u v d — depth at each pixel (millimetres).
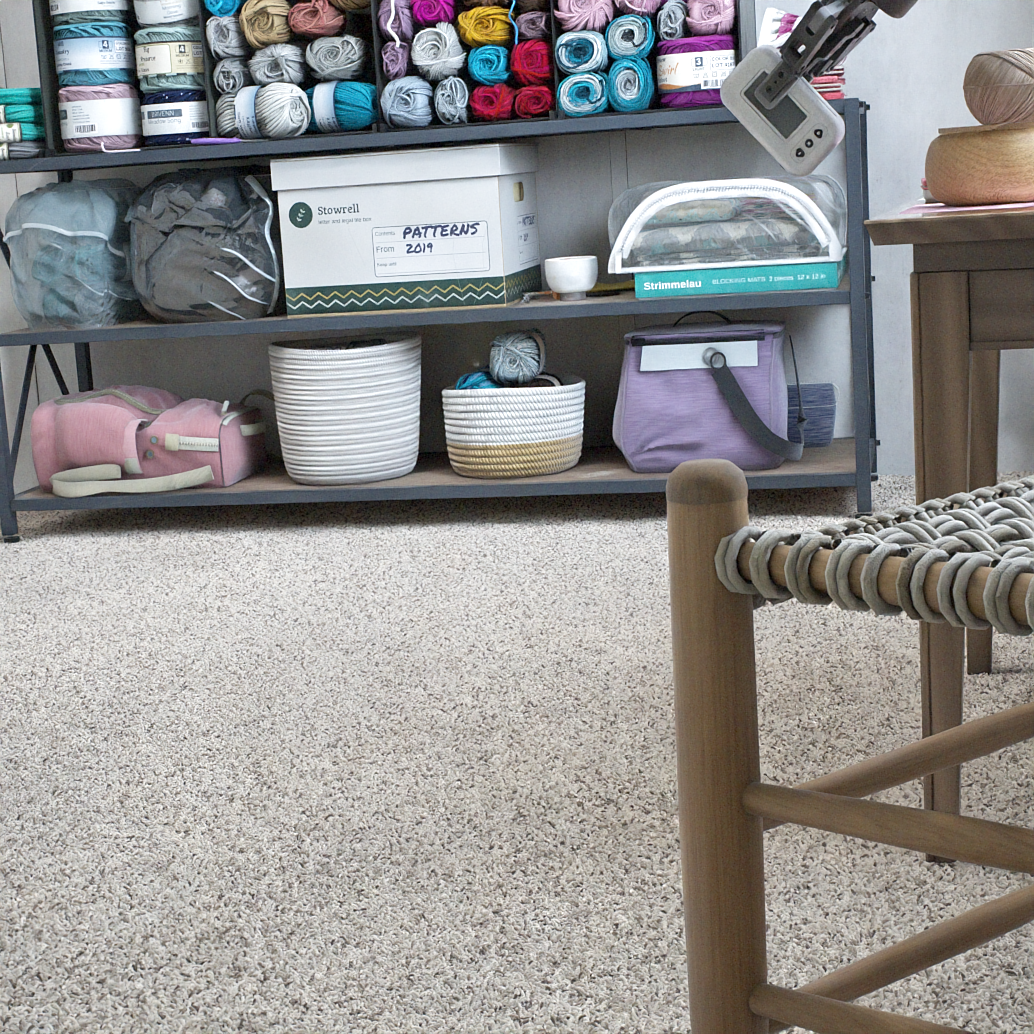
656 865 1667
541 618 2597
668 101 3095
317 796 1916
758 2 3395
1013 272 1532
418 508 3487
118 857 1796
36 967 1542
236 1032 1400
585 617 2572
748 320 3250
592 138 3499
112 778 2015
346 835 1808
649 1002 1405
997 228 1495
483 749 2030
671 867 1660
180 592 2925
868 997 1387
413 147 3572
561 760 1988
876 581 891
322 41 3218
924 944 1097
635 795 1856
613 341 3556
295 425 3316
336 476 3309
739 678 965
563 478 3234
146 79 3294
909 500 3229
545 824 1788
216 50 3239
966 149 1621
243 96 3242
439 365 3635
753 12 3299
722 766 969
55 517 3680
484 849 1746
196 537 3341
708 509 949
